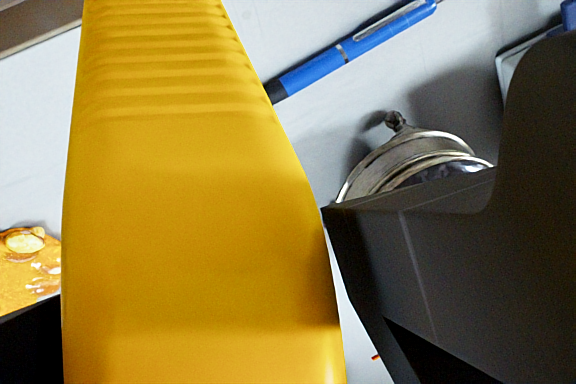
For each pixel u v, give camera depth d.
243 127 0.091
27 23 0.419
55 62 0.415
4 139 0.425
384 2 0.463
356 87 0.482
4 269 0.450
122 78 0.106
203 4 0.139
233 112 0.096
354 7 0.458
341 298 0.554
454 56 0.495
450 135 0.481
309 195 0.081
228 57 0.114
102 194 0.078
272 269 0.074
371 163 0.468
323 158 0.497
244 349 0.071
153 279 0.073
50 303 0.094
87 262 0.073
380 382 0.606
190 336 0.071
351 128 0.494
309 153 0.492
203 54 0.114
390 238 0.069
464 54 0.497
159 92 0.101
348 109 0.487
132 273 0.073
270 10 0.442
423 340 0.080
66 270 0.074
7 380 0.079
